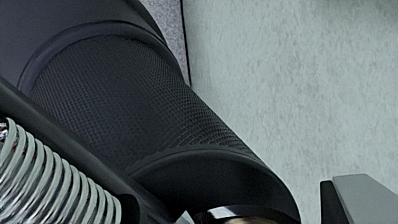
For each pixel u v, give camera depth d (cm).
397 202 9.6
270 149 47.7
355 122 38.7
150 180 11.0
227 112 53.6
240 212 10.2
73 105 14.8
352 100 38.9
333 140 40.8
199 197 11.5
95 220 8.2
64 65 17.0
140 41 18.6
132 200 8.9
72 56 17.3
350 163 39.3
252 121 49.9
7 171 7.5
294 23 44.3
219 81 54.7
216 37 54.9
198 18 58.0
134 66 15.7
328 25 40.8
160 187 11.2
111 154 12.1
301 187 44.2
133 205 8.8
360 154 38.4
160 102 13.5
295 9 44.1
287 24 45.1
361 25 37.9
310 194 43.2
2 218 7.7
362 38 37.9
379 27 36.5
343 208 9.9
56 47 17.9
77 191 8.1
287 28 45.1
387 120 36.1
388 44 35.8
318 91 42.1
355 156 38.8
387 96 36.1
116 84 14.6
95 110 13.9
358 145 38.5
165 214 10.5
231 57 52.6
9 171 7.5
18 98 9.3
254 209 10.3
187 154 11.2
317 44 42.0
